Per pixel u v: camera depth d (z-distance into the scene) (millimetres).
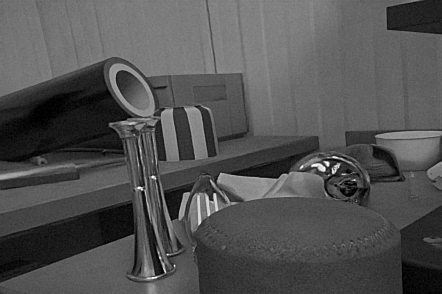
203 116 663
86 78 678
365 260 232
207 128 668
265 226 248
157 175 395
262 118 924
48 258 1145
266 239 237
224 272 244
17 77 1198
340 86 822
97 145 887
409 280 290
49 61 1259
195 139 657
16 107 715
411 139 657
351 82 810
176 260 387
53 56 1245
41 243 1131
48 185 545
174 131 654
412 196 524
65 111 688
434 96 743
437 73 735
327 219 254
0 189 544
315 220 252
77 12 1158
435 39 727
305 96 863
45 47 1253
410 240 322
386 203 517
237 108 903
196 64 989
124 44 1094
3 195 506
